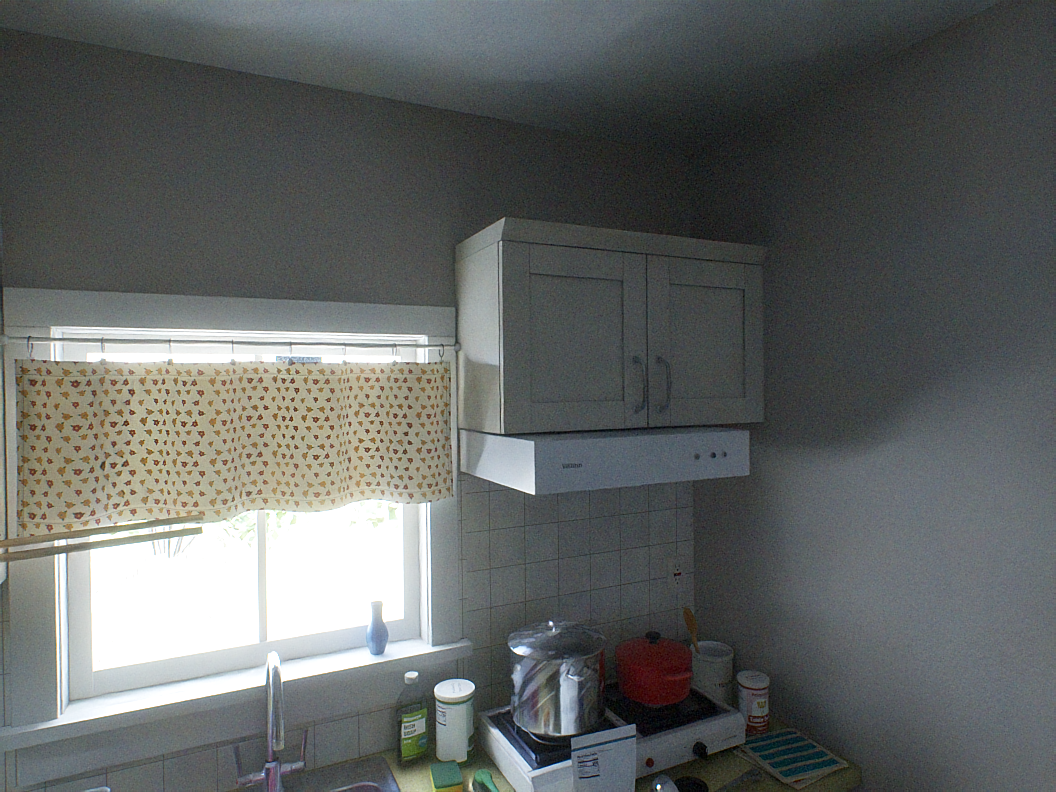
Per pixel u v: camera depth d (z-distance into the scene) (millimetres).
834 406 1660
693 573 2150
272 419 1578
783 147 1794
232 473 1496
